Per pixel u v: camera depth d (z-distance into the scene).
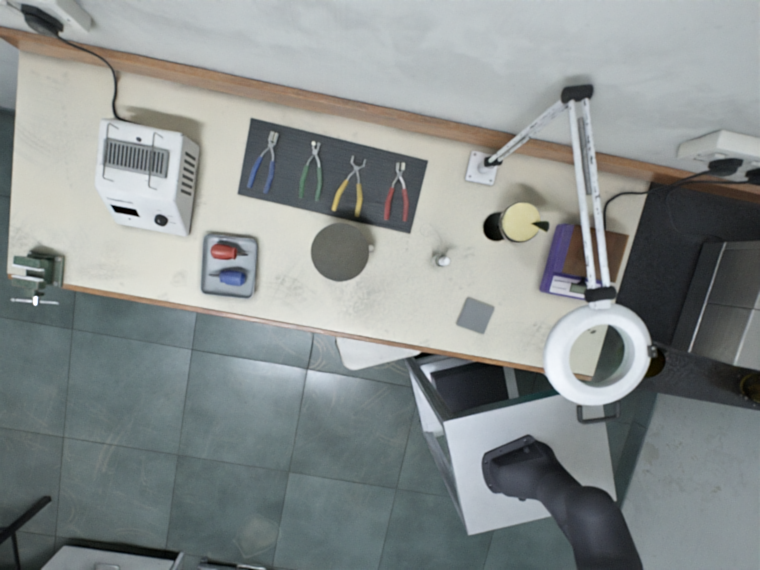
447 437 1.178
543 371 1.056
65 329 1.879
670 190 0.961
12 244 0.965
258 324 1.902
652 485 1.860
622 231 1.002
